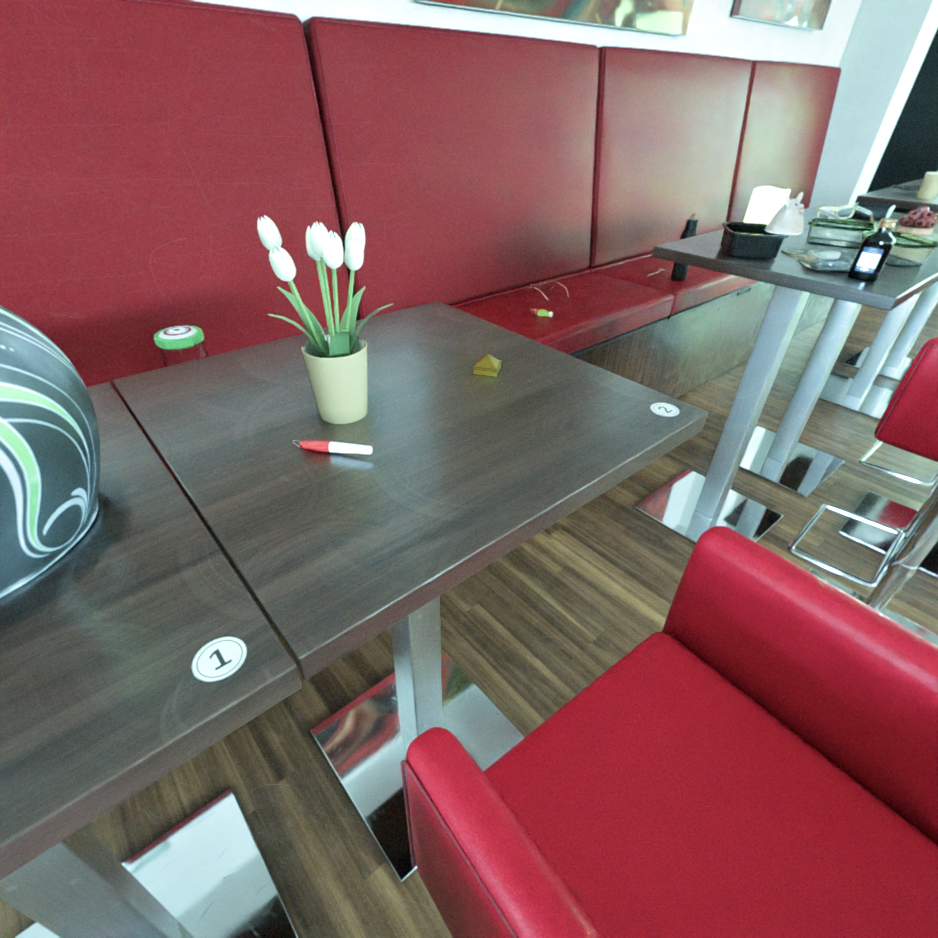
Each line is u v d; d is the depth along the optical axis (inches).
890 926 17.69
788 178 143.06
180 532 21.26
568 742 22.38
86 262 53.23
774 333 67.46
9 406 16.34
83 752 14.21
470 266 84.32
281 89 59.20
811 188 154.61
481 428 28.28
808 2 120.65
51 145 48.83
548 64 80.96
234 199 59.73
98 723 14.86
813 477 94.96
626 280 99.45
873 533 82.81
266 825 49.07
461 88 72.96
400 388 31.97
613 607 70.53
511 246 88.38
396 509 22.65
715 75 107.98
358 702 58.52
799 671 22.36
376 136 67.69
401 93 67.89
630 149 99.09
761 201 63.01
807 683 22.25
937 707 18.60
